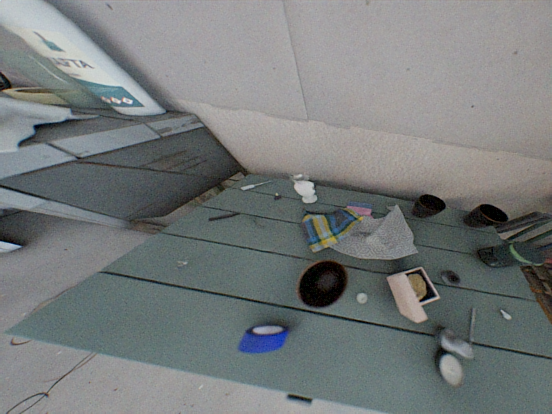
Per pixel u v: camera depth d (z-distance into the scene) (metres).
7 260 0.627
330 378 0.206
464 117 0.315
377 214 0.451
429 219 0.459
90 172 0.296
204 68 0.313
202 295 0.259
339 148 0.448
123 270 0.273
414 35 0.226
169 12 0.247
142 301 0.244
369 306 0.274
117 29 0.279
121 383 0.438
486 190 0.507
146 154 0.361
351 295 0.284
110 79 0.303
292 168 0.574
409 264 0.343
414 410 0.194
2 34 0.320
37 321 0.215
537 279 0.431
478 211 0.401
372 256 0.345
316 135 0.422
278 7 0.223
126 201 0.352
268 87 0.326
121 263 0.281
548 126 0.304
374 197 0.509
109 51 0.315
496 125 0.318
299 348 0.224
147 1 0.240
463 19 0.205
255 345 0.186
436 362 0.226
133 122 0.331
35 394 0.410
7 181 0.231
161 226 0.787
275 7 0.223
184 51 0.292
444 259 0.362
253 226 0.372
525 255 0.284
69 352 0.469
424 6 0.201
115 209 0.339
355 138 0.409
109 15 0.263
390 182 0.553
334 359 0.220
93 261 0.659
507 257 0.306
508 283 0.335
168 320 0.231
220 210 0.398
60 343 0.203
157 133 0.363
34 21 0.231
